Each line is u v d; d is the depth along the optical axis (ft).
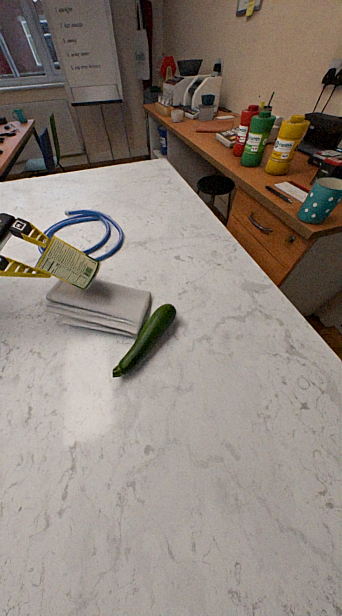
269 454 0.955
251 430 1.018
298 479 0.896
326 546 0.774
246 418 1.051
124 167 3.471
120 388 1.174
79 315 1.346
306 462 0.931
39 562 0.781
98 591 0.732
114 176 3.234
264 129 2.256
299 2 2.953
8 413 1.118
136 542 0.802
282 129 2.093
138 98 8.935
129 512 0.855
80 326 1.458
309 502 0.849
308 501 0.851
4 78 7.738
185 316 1.471
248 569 0.748
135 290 1.511
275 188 2.185
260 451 0.963
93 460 0.971
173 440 1.006
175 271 1.776
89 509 0.866
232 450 0.971
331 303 3.647
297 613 0.686
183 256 1.901
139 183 3.015
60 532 0.828
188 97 5.139
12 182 3.270
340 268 2.505
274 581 0.729
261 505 0.850
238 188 2.675
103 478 0.928
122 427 1.051
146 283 1.700
